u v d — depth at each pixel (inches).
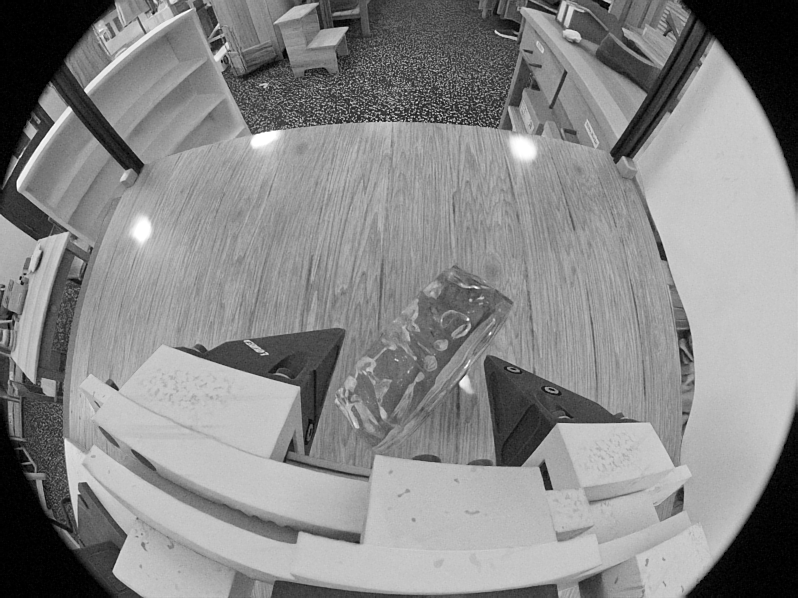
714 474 4.18
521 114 33.59
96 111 6.34
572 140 18.01
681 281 7.72
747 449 3.09
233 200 9.54
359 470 2.45
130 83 26.91
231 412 2.03
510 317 7.91
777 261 3.04
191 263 8.76
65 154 21.36
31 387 22.96
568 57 15.43
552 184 9.44
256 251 8.78
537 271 8.33
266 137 10.62
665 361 7.21
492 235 8.74
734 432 3.93
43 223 49.51
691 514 4.66
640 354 7.36
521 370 4.47
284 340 3.76
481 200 9.17
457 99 57.73
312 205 9.26
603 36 16.68
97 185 31.43
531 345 7.64
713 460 4.39
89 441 6.46
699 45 2.92
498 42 71.59
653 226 10.18
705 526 3.67
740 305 4.88
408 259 8.53
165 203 9.83
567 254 8.51
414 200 9.20
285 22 45.67
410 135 10.25
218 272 8.60
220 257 8.77
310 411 3.24
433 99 57.68
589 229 8.82
